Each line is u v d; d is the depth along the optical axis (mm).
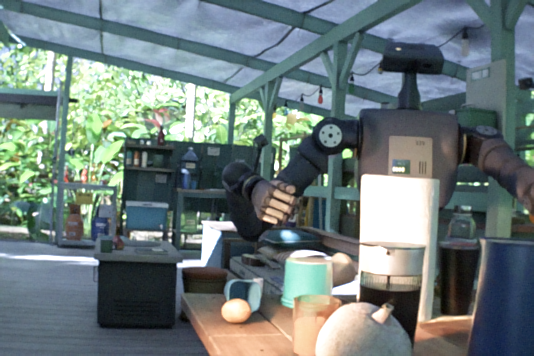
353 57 4265
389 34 4796
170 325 3713
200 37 5820
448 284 1130
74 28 6592
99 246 3882
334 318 673
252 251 5315
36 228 8600
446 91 6047
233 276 4273
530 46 4122
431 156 1548
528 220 4925
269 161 6443
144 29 6227
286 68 5810
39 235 8568
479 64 5039
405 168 1541
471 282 1126
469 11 3746
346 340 633
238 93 7948
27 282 4807
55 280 5041
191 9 5090
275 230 4522
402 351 645
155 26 5723
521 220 2821
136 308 3633
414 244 829
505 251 605
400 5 3494
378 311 667
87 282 5102
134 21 5795
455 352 861
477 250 1124
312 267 1060
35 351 2920
